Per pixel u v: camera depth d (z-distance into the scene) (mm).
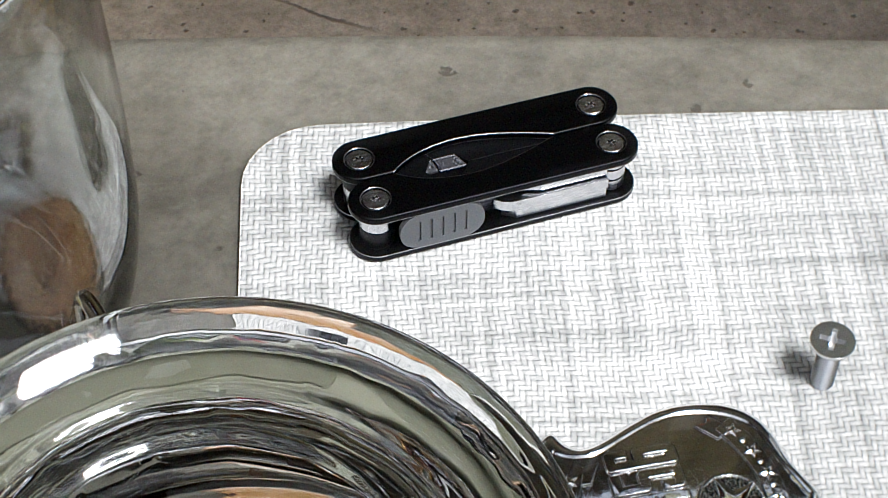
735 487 404
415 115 490
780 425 422
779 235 458
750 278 449
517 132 459
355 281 452
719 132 481
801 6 1651
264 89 498
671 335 439
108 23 1658
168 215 470
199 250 463
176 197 474
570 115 463
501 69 500
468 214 451
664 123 483
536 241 459
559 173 450
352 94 496
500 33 1635
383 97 494
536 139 461
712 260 453
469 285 450
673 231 460
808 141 478
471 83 497
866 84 494
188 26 1651
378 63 503
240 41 511
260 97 496
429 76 499
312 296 449
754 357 434
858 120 483
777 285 448
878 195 466
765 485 405
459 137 459
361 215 443
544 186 454
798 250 455
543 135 460
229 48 508
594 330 441
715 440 414
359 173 452
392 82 498
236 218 469
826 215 462
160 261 461
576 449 416
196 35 1644
